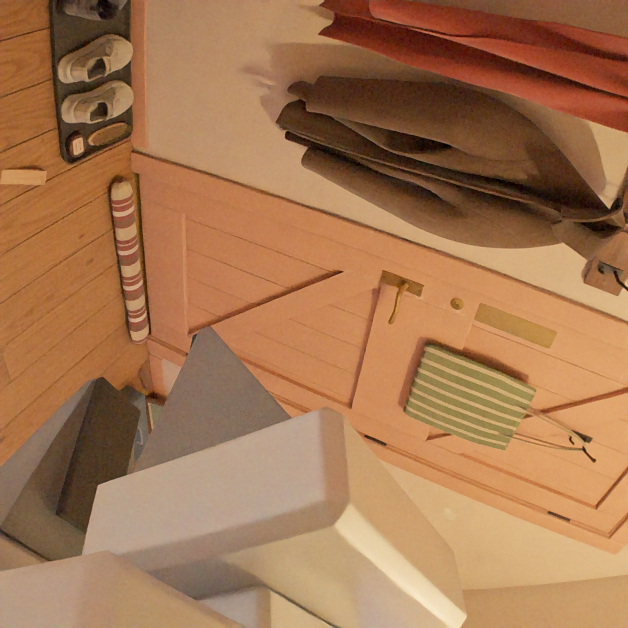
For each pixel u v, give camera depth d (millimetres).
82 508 78
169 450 61
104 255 1908
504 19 1055
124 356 2261
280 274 1877
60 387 1921
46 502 75
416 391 1808
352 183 1375
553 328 1502
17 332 1622
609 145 1176
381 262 1646
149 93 1676
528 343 1590
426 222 1341
